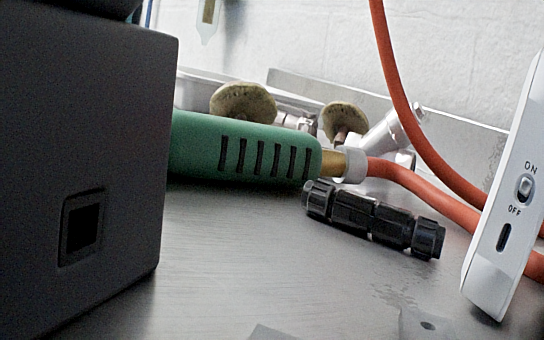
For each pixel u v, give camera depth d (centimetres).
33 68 8.1
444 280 18.7
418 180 32.9
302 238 20.9
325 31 76.3
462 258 22.3
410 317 13.6
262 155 27.2
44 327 9.5
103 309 11.7
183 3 140.4
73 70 9.2
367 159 33.3
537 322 15.2
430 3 55.7
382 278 17.9
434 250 20.6
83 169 10.1
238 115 36.9
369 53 66.1
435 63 54.4
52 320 9.7
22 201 8.4
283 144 28.1
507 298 13.7
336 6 74.1
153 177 13.2
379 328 13.7
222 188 26.2
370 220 22.3
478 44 48.2
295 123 48.4
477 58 48.3
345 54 71.1
